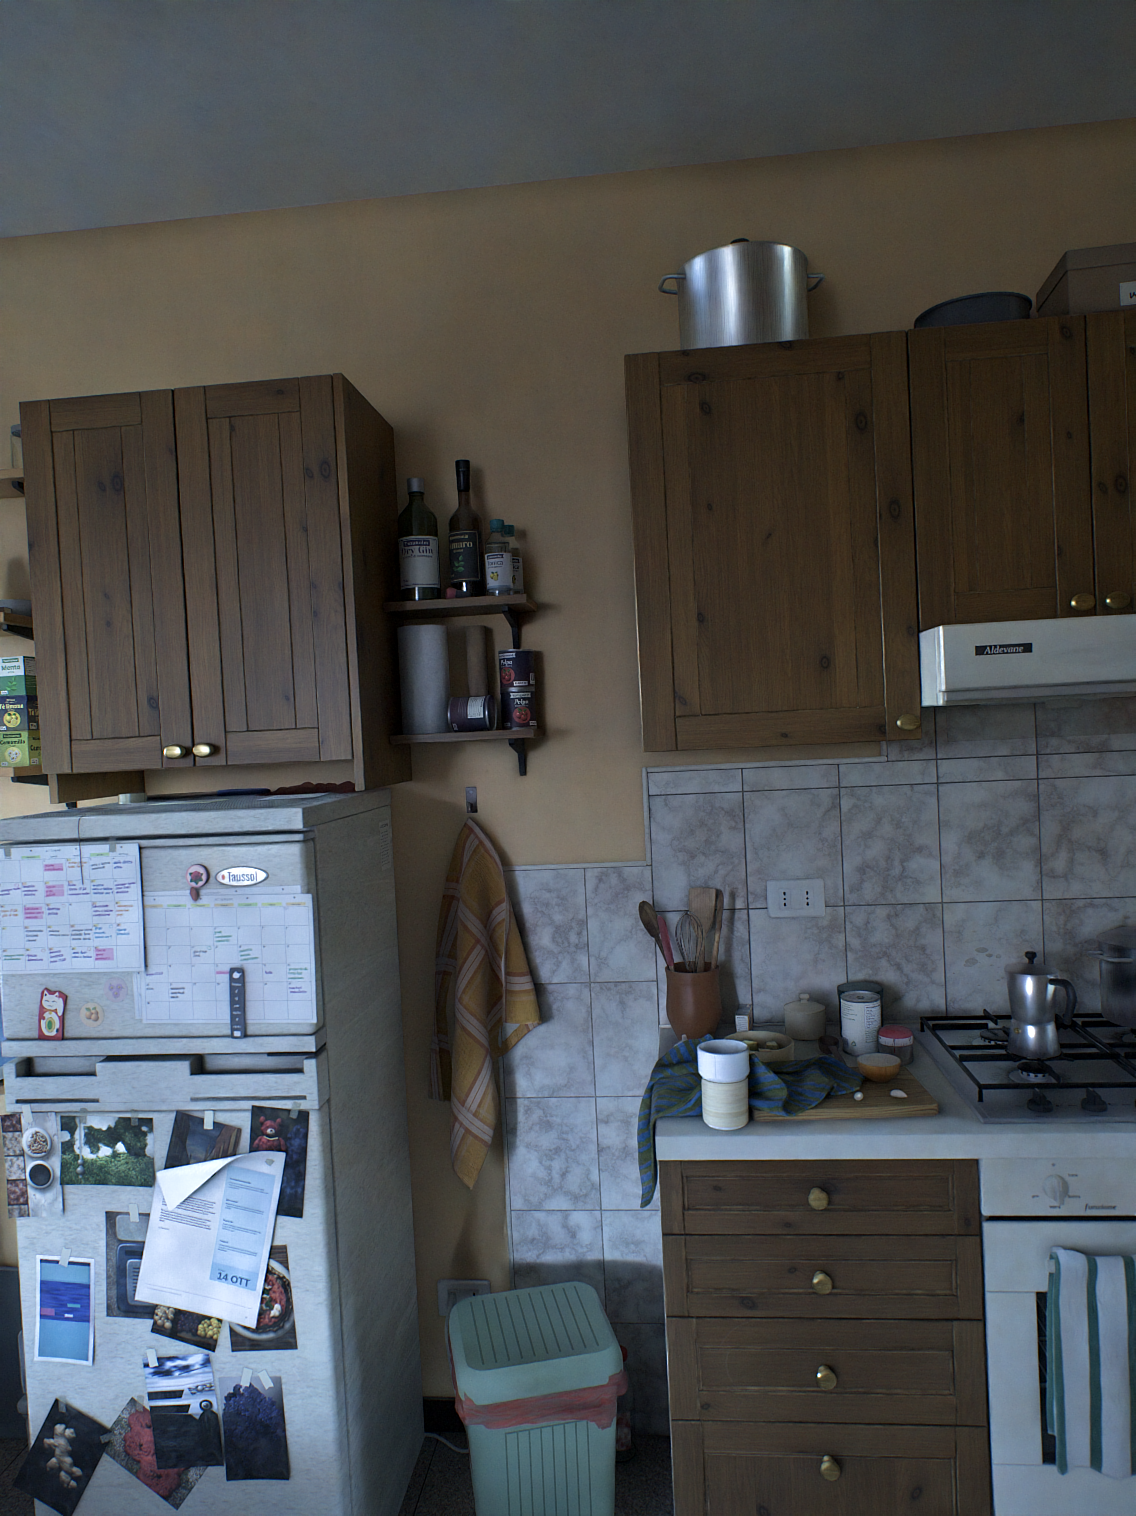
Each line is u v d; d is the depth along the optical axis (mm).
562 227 2223
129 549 1975
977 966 2175
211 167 2112
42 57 1755
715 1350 1690
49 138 1986
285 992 1701
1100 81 1971
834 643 1873
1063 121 2099
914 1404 1653
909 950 2189
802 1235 1666
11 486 2262
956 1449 1650
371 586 2047
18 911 1742
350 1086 1869
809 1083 1752
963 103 2020
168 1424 1746
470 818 2251
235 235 2299
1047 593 1830
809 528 1871
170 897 1716
